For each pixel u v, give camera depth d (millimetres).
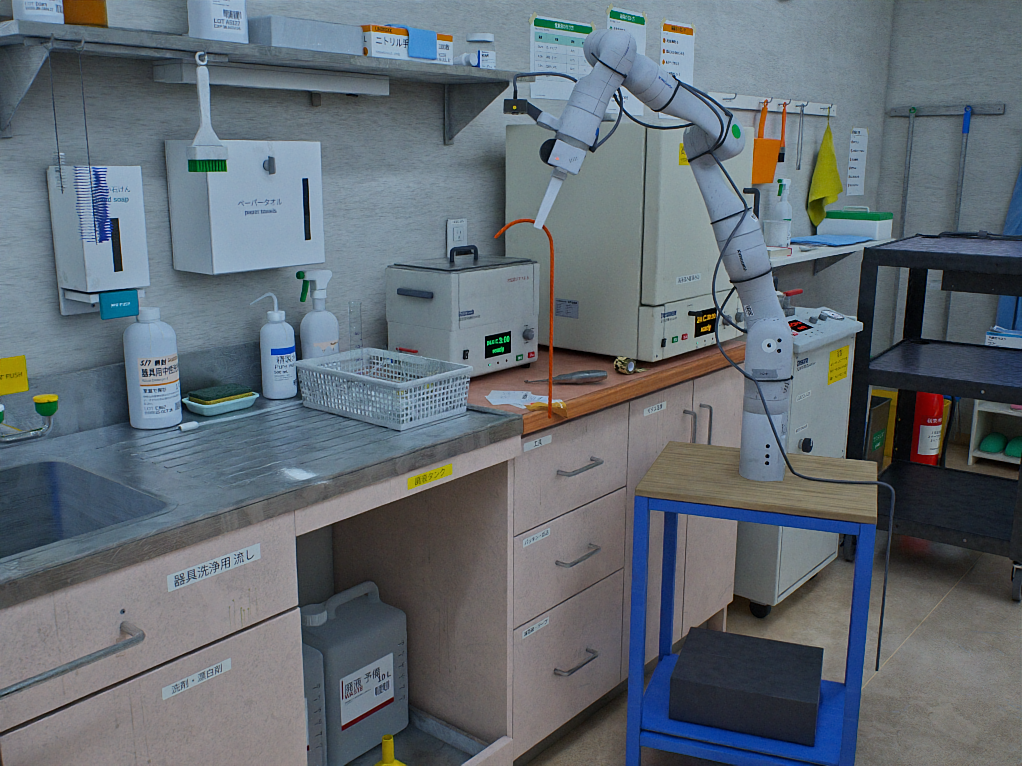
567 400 2015
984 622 2908
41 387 1697
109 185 1642
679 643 2728
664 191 2217
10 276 1650
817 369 2822
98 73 1716
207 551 1364
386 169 2267
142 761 1333
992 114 4363
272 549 1453
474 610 2024
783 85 3783
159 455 1636
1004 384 2974
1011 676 2608
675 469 2106
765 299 2018
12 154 1624
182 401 1890
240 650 1435
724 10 3353
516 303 2222
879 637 2087
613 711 2433
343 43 1893
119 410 1816
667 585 2365
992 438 4392
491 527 1952
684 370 2338
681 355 2464
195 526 1338
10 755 1188
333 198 2159
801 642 2782
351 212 2205
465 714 2096
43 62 1641
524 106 1768
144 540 1281
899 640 2797
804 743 2039
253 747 1481
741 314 2572
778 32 3686
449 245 2449
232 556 1398
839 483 2023
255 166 1830
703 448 2257
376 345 2323
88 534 1289
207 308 1953
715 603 2719
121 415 1821
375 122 2221
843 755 1957
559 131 1777
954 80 4437
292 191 1903
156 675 1331
